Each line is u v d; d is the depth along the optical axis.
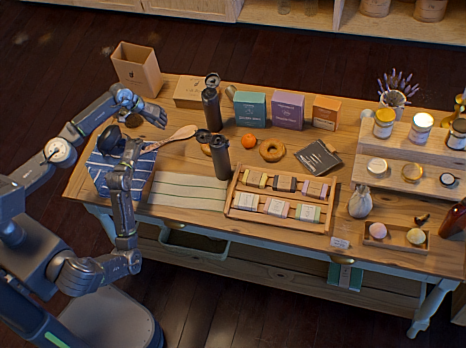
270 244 1.974
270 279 2.428
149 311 2.393
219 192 1.995
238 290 2.656
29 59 3.769
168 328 2.592
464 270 1.729
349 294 2.347
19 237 1.576
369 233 1.836
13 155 3.304
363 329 2.482
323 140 2.074
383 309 2.294
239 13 3.601
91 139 2.212
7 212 1.450
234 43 3.617
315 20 3.478
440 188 1.822
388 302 2.308
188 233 2.597
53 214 3.031
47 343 1.822
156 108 1.929
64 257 1.583
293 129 2.114
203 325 2.580
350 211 1.853
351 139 2.061
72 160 1.810
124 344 2.323
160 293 2.696
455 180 1.809
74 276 1.548
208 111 2.042
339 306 2.554
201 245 2.553
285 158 2.048
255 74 3.439
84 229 2.953
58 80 3.619
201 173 2.055
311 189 1.904
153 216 1.991
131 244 1.870
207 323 2.583
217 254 2.410
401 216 1.859
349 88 3.284
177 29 3.760
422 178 1.852
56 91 3.564
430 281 1.860
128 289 2.728
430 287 2.553
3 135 3.404
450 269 1.736
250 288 2.655
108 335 2.353
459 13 3.361
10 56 3.809
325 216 1.870
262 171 2.003
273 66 3.459
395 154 1.881
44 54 3.779
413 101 3.172
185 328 2.583
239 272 2.464
